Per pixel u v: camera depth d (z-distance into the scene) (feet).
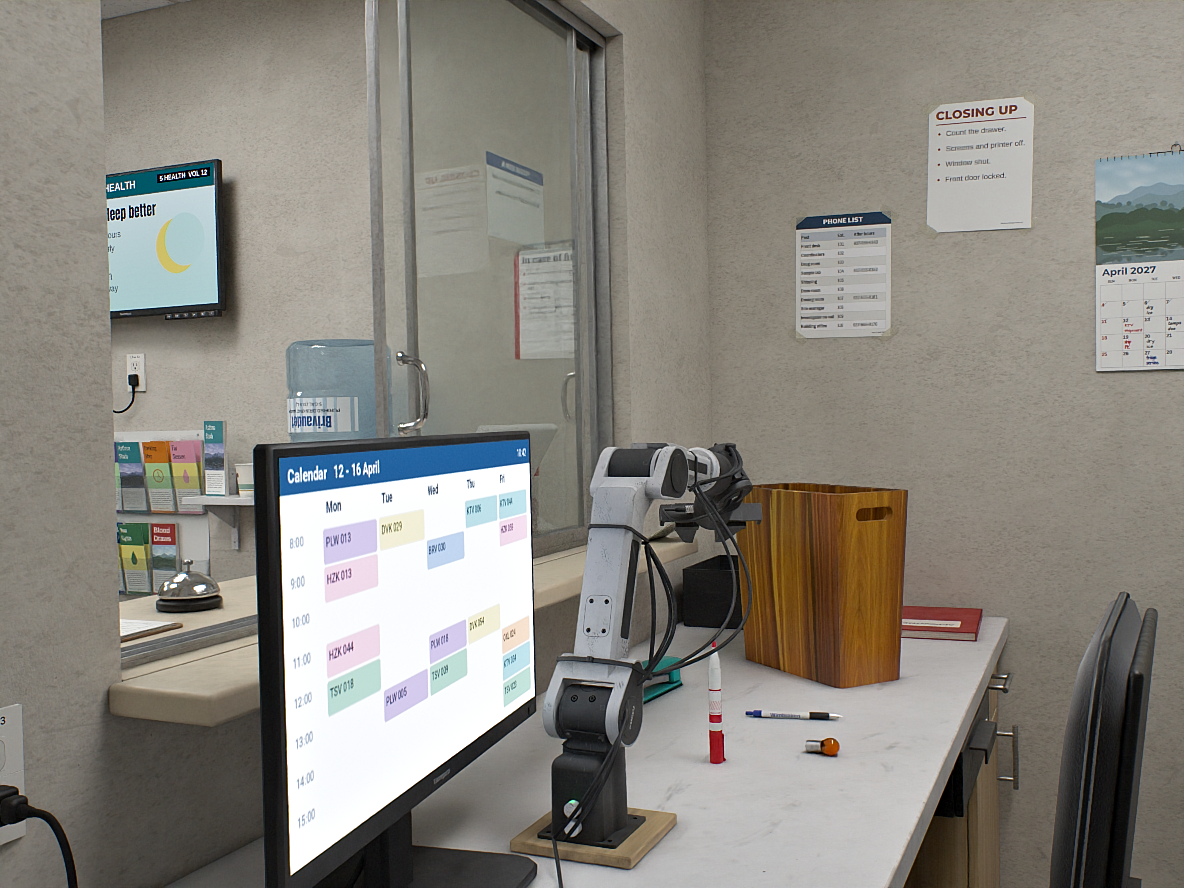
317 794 2.729
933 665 6.615
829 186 8.538
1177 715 7.686
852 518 6.065
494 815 4.273
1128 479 7.765
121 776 3.567
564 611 6.497
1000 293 8.066
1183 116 7.564
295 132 10.540
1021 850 8.120
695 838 3.997
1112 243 7.750
